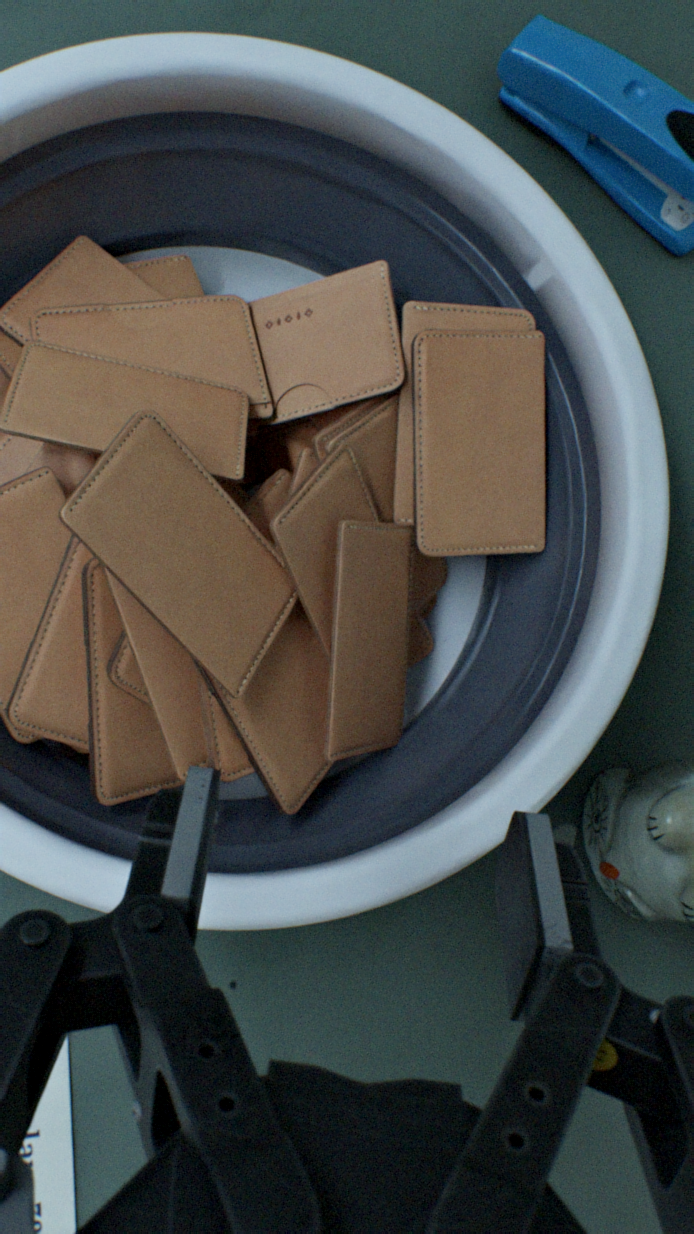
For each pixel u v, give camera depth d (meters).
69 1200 0.457
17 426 0.418
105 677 0.419
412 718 0.505
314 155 0.484
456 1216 0.149
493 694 0.473
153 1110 0.179
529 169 0.599
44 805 0.410
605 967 0.198
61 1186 0.457
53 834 0.378
